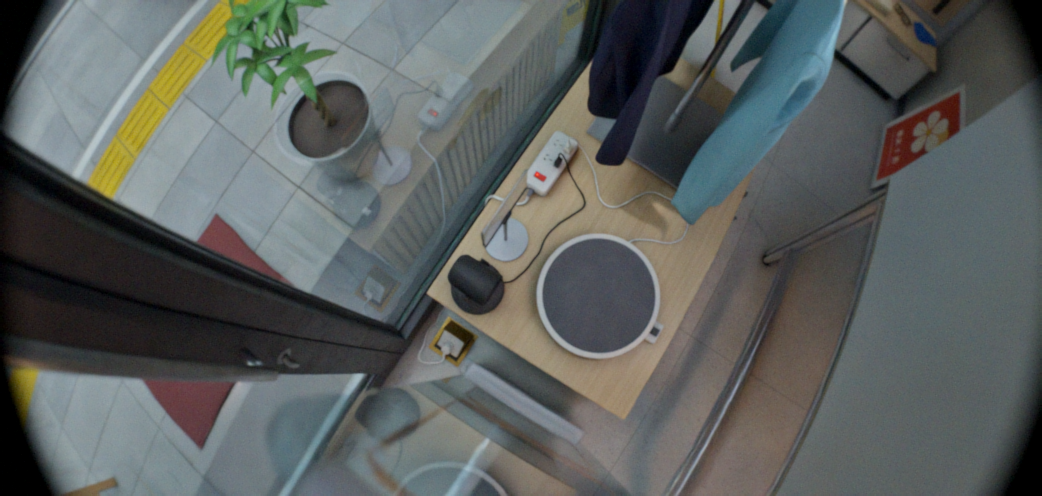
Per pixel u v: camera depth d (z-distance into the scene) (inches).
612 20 29.82
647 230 49.05
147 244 13.72
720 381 62.57
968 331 19.56
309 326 29.94
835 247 68.33
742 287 66.08
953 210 25.84
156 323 14.95
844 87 76.88
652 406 61.50
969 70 51.73
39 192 7.93
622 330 44.54
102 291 11.50
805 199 70.16
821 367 63.32
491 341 63.00
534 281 47.30
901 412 22.54
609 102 41.17
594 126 51.17
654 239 48.84
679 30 32.39
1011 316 16.00
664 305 47.16
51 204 8.27
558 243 48.34
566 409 61.09
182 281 15.68
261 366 21.96
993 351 16.53
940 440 17.62
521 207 49.13
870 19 63.50
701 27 77.79
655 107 52.16
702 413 61.37
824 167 71.91
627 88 36.12
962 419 16.68
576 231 48.72
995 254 19.34
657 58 29.67
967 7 52.17
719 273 66.48
